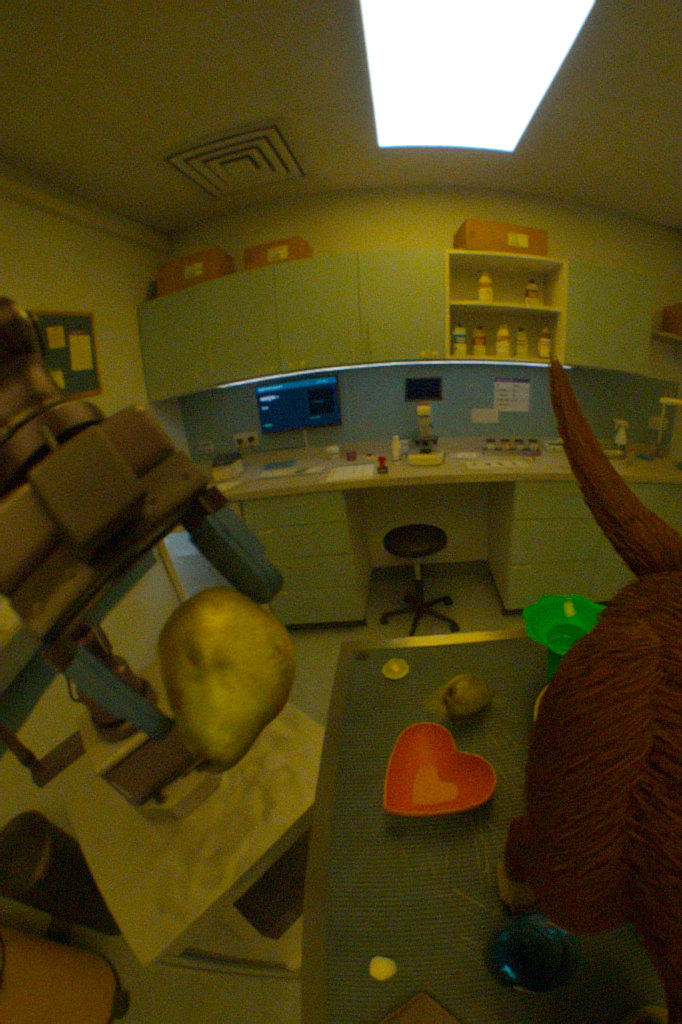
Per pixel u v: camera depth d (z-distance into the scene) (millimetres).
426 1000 208
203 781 483
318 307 1321
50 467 67
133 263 931
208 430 1797
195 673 122
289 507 1567
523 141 794
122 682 100
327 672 1755
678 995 60
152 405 1421
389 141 761
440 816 406
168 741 451
